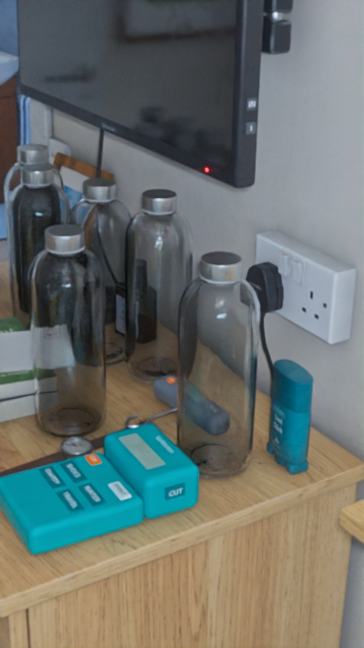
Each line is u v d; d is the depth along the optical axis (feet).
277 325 4.119
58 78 4.416
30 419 3.987
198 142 3.576
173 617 3.491
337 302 3.637
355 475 3.714
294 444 3.600
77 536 3.236
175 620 3.502
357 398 3.778
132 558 3.238
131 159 4.858
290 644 3.925
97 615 3.284
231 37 3.276
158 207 3.984
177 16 3.517
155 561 3.339
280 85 3.769
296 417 3.553
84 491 3.342
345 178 3.571
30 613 3.120
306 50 3.600
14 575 3.109
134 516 3.321
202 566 3.476
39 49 4.517
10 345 4.250
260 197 4.030
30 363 4.100
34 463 3.677
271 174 3.936
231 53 3.295
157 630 3.470
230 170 3.448
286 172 3.852
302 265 3.720
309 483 3.604
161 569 3.369
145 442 3.518
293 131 3.763
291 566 3.747
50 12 4.347
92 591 3.231
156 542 3.278
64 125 5.402
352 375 3.775
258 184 4.023
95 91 4.150
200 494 3.531
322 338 3.723
